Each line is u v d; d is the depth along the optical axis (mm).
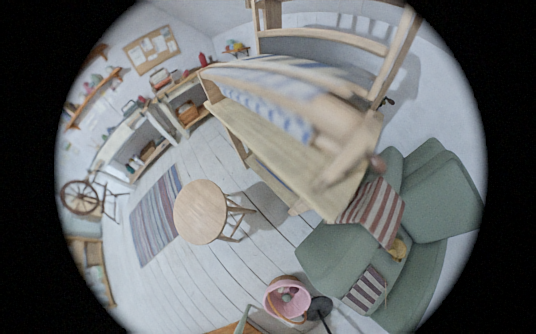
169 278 525
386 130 425
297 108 123
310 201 221
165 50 529
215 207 425
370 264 285
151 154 1073
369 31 147
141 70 484
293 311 368
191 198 444
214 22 449
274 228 792
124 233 656
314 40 181
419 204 211
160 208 862
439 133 153
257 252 710
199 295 491
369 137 72
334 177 145
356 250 216
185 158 1148
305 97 106
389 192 265
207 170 1051
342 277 185
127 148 873
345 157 108
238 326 251
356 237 244
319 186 194
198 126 1406
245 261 677
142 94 690
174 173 1056
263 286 574
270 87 128
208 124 1397
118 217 751
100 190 998
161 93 658
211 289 538
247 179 987
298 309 371
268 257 690
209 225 390
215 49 937
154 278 481
